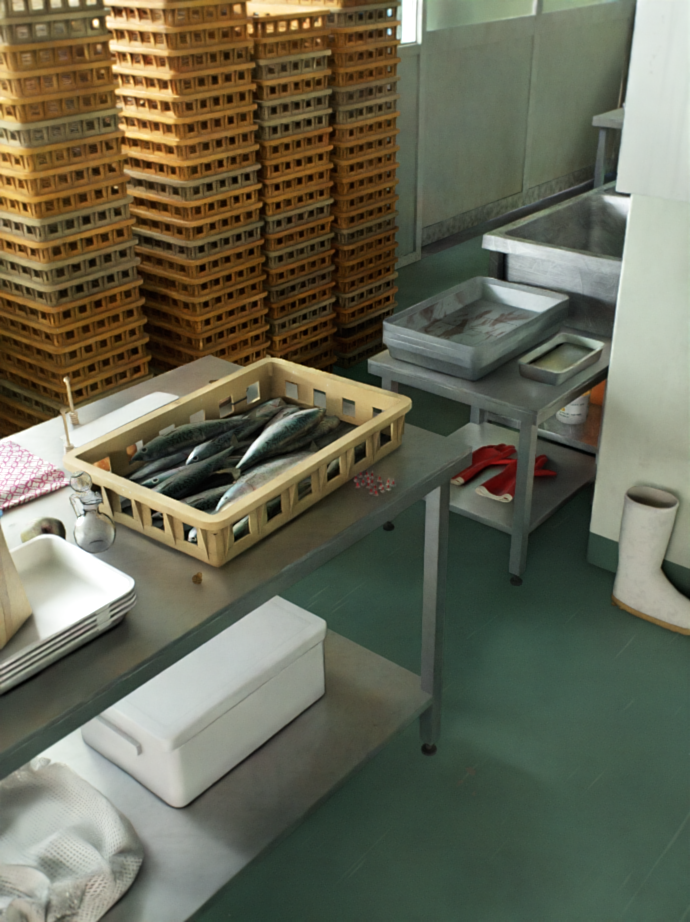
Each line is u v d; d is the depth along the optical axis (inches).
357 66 158.09
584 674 108.23
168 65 132.94
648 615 115.46
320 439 82.65
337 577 124.52
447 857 87.64
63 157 128.85
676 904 83.36
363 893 84.57
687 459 111.89
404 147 221.29
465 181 251.31
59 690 57.38
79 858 78.36
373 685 95.39
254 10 160.43
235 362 162.47
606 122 210.00
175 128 136.91
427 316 127.25
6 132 120.50
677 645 112.30
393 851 88.26
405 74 214.07
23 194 122.89
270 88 158.06
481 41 238.05
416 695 94.11
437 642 91.42
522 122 263.29
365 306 179.75
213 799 83.44
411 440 83.82
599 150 214.55
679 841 88.90
